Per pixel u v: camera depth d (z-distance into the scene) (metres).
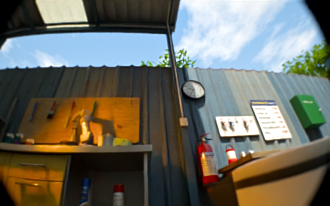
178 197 1.322
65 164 0.821
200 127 1.722
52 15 2.251
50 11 2.187
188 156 1.409
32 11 2.115
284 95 2.133
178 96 1.776
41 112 1.579
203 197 1.336
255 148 1.644
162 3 2.317
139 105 1.754
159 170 1.434
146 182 0.840
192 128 1.705
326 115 2.021
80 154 0.868
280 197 0.227
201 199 1.326
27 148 0.809
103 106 1.701
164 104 1.843
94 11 2.202
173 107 1.834
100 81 1.909
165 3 2.296
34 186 0.733
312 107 1.847
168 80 2.063
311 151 0.218
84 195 0.851
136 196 1.227
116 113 1.669
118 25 2.571
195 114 1.781
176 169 1.453
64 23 2.367
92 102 1.714
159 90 1.932
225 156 1.565
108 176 1.288
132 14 2.413
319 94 2.281
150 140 1.584
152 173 1.413
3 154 0.788
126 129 1.580
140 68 2.134
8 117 1.469
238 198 0.337
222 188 0.398
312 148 0.219
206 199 1.328
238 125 1.737
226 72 2.267
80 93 1.802
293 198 0.210
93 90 1.854
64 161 0.829
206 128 1.722
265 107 1.938
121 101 1.759
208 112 1.819
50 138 1.440
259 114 1.865
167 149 1.533
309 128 1.830
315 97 2.223
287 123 1.874
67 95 1.751
